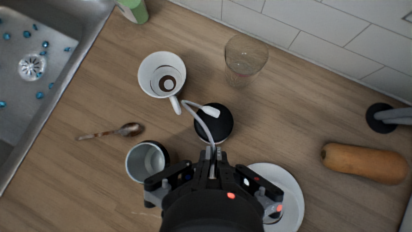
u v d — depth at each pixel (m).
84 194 0.447
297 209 0.362
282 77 0.471
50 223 0.440
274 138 0.451
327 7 0.335
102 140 0.463
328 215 0.423
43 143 0.467
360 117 0.451
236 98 0.467
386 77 0.417
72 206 0.444
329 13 0.344
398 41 0.332
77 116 0.474
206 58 0.485
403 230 0.392
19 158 0.461
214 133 0.377
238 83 0.473
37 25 0.692
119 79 0.484
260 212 0.183
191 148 0.454
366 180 0.431
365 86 0.461
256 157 0.446
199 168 0.227
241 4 0.418
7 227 0.442
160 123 0.465
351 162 0.392
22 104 0.651
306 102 0.460
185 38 0.494
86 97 0.480
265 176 0.429
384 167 0.384
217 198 0.152
